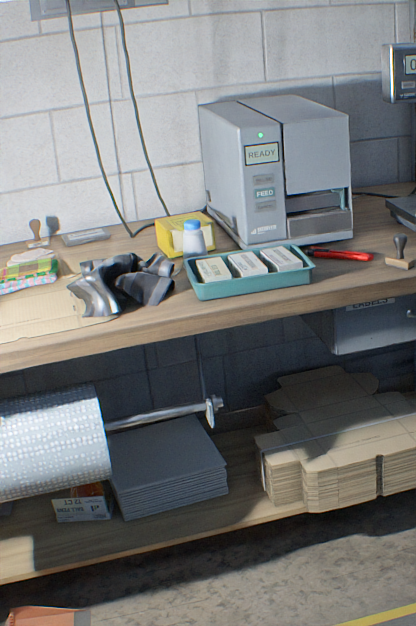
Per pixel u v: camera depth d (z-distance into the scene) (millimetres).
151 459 2291
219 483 2282
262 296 1748
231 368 2640
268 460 2204
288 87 2316
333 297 1770
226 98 2268
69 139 2163
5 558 2074
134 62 2136
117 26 2077
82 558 2071
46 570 2039
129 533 2160
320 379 2597
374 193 2402
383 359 2829
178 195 2342
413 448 2464
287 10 2216
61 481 1770
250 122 1869
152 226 2245
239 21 2185
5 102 2058
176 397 2615
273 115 1938
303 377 2614
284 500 2262
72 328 1642
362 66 2363
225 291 1741
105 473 1804
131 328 1640
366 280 1803
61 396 1774
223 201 2084
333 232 2011
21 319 1700
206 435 2393
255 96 2295
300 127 1865
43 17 1725
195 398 2640
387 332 1939
